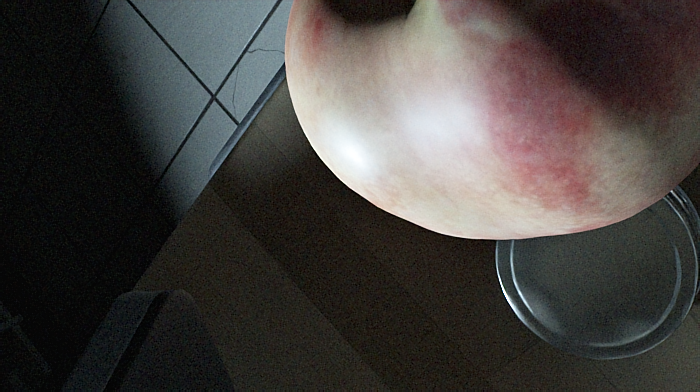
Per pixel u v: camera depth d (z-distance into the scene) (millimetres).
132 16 1371
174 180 1449
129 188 1526
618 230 231
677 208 221
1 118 1697
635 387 262
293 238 323
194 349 81
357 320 320
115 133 1496
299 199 315
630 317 238
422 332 304
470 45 115
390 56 127
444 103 122
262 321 350
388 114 131
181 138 1403
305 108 145
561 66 110
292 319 339
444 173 134
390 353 316
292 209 318
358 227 304
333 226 310
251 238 336
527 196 129
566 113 113
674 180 133
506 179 127
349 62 132
